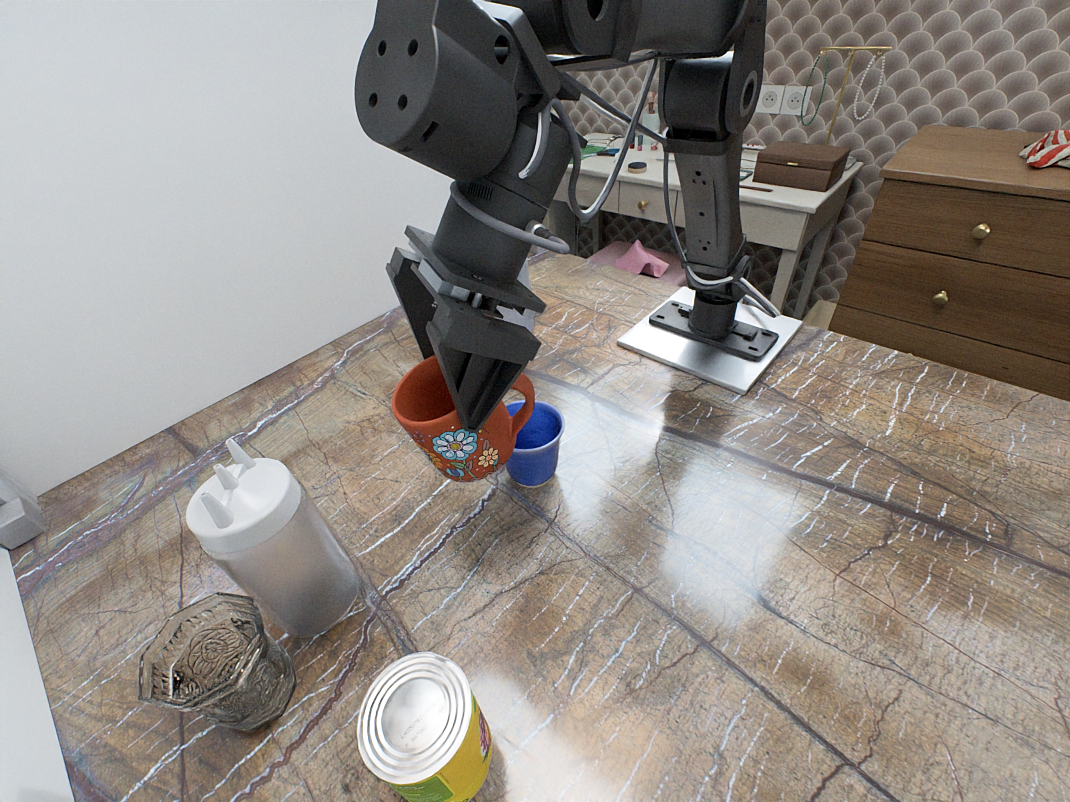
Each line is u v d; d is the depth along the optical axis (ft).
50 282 1.847
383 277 2.922
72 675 1.495
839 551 1.599
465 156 0.815
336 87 2.317
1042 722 1.213
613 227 7.885
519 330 1.043
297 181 2.353
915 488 1.758
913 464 1.839
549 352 2.577
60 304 1.892
